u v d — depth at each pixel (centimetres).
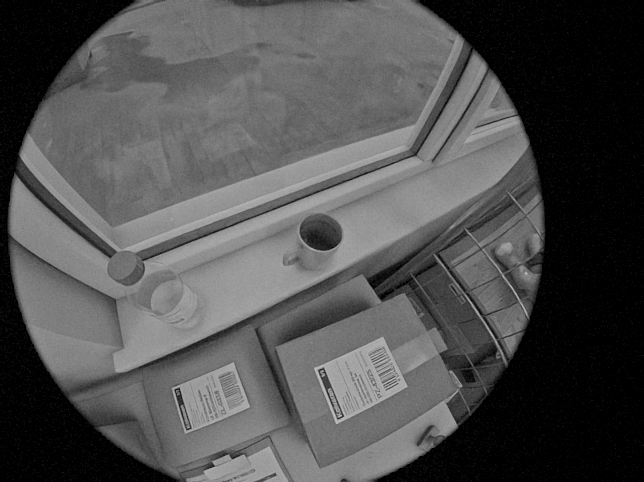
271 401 48.3
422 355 42.0
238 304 43.2
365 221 53.2
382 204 55.8
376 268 99.5
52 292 26.5
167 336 39.9
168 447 42.5
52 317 24.6
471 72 37.0
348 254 48.8
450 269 50.7
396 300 47.8
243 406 46.5
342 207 55.2
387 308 47.0
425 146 54.5
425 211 55.0
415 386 39.3
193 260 44.1
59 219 26.4
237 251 48.8
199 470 41.7
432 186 59.4
